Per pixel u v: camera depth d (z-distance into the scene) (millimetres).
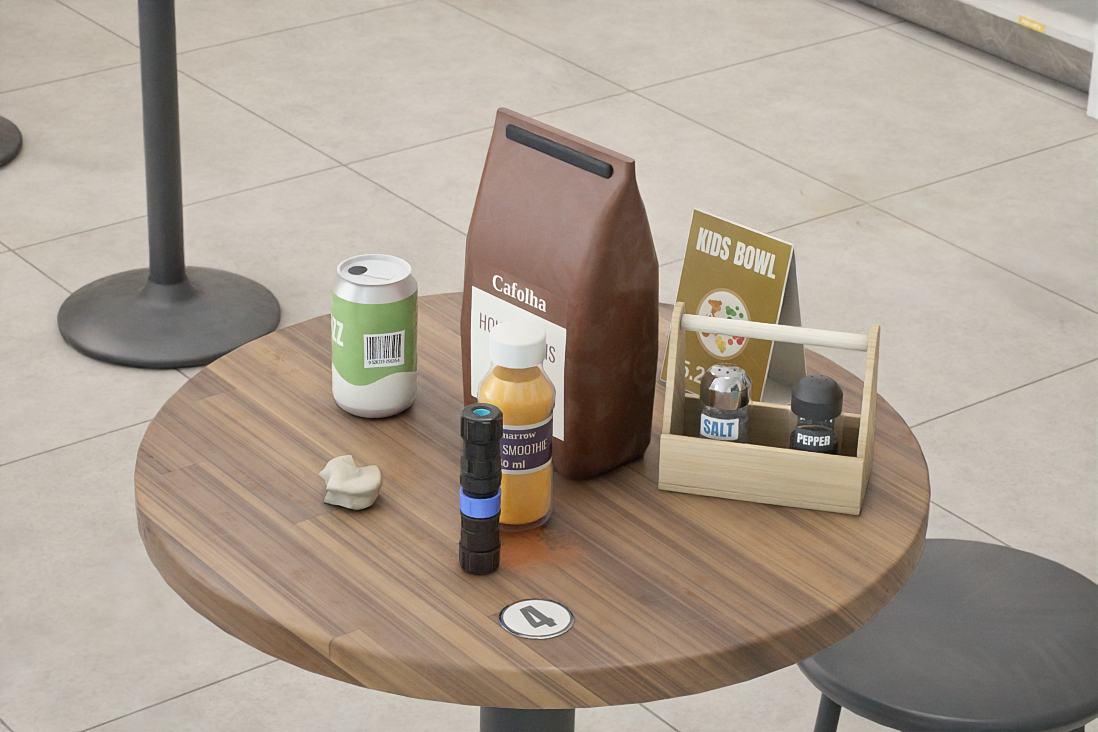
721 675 1888
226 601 1928
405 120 4736
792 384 2227
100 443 3681
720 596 1940
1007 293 4164
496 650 1872
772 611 1924
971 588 2527
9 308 4043
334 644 1879
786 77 4961
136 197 4416
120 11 5197
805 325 4050
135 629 3272
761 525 2031
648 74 4960
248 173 4514
